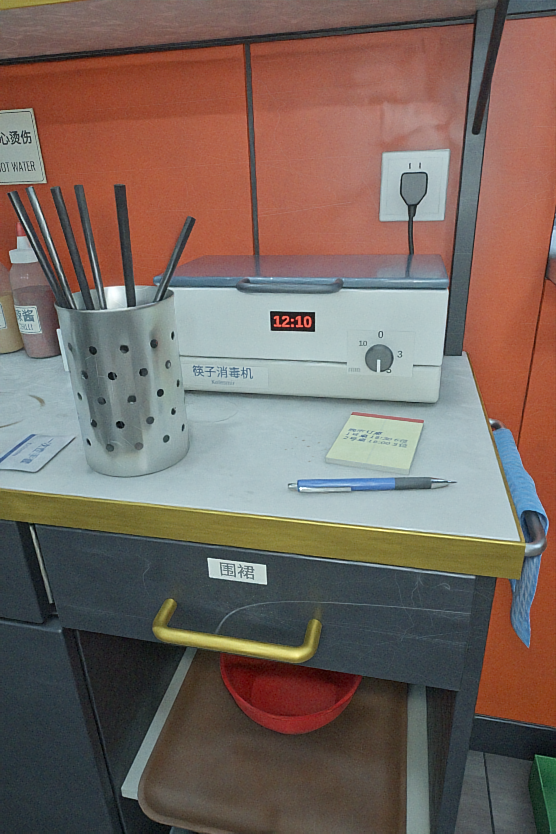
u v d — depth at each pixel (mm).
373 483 448
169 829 853
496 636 991
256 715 690
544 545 484
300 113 720
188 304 613
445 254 750
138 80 747
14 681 589
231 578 459
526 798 1028
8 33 629
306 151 737
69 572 501
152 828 787
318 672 818
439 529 402
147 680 739
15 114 800
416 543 402
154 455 485
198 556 458
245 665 806
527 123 669
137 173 799
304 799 656
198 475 486
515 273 740
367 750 709
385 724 741
